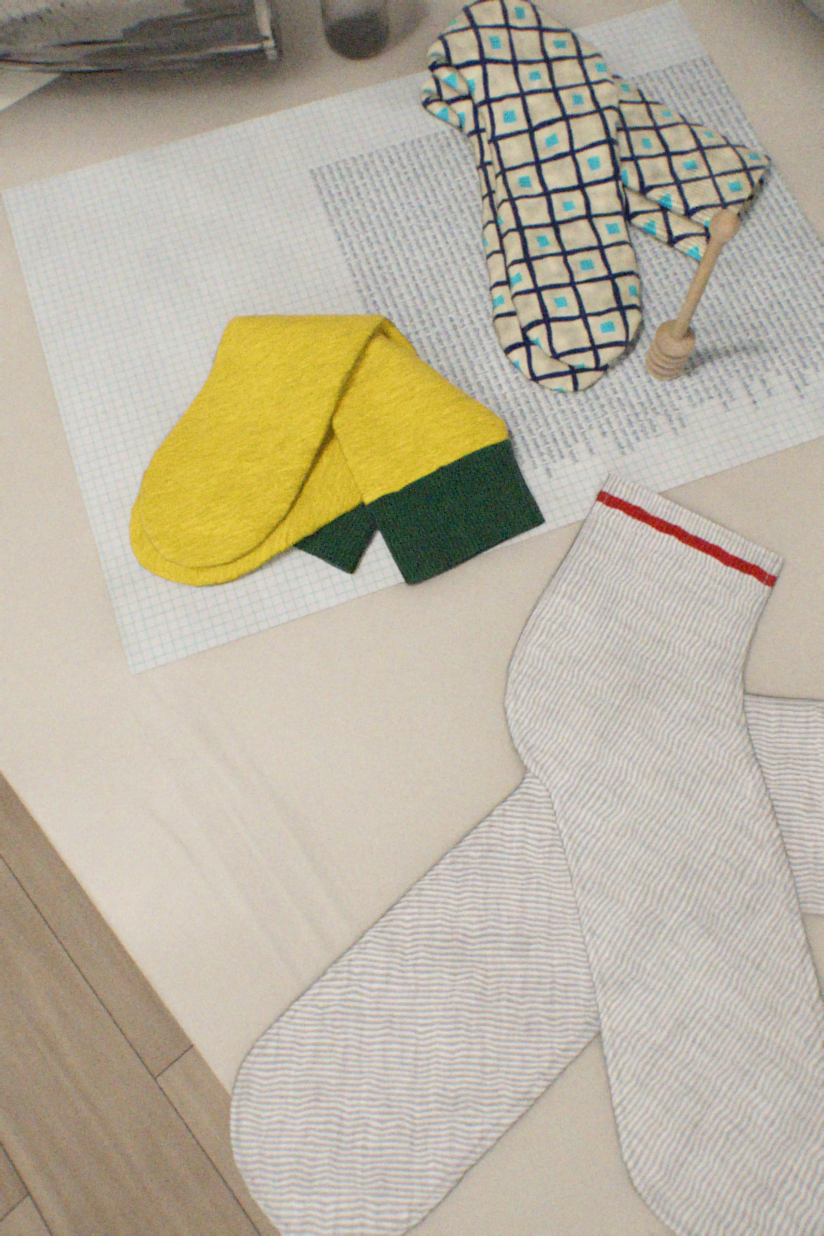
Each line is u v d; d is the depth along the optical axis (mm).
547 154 488
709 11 546
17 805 1288
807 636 426
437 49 485
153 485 436
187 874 392
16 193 502
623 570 433
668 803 396
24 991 1213
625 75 530
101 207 499
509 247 478
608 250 476
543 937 382
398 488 435
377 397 441
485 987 375
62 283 484
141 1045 1194
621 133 494
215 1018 375
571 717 408
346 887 391
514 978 377
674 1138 359
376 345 449
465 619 428
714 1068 367
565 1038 370
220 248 491
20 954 1227
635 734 404
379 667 421
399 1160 356
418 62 533
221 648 423
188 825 398
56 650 422
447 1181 354
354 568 432
